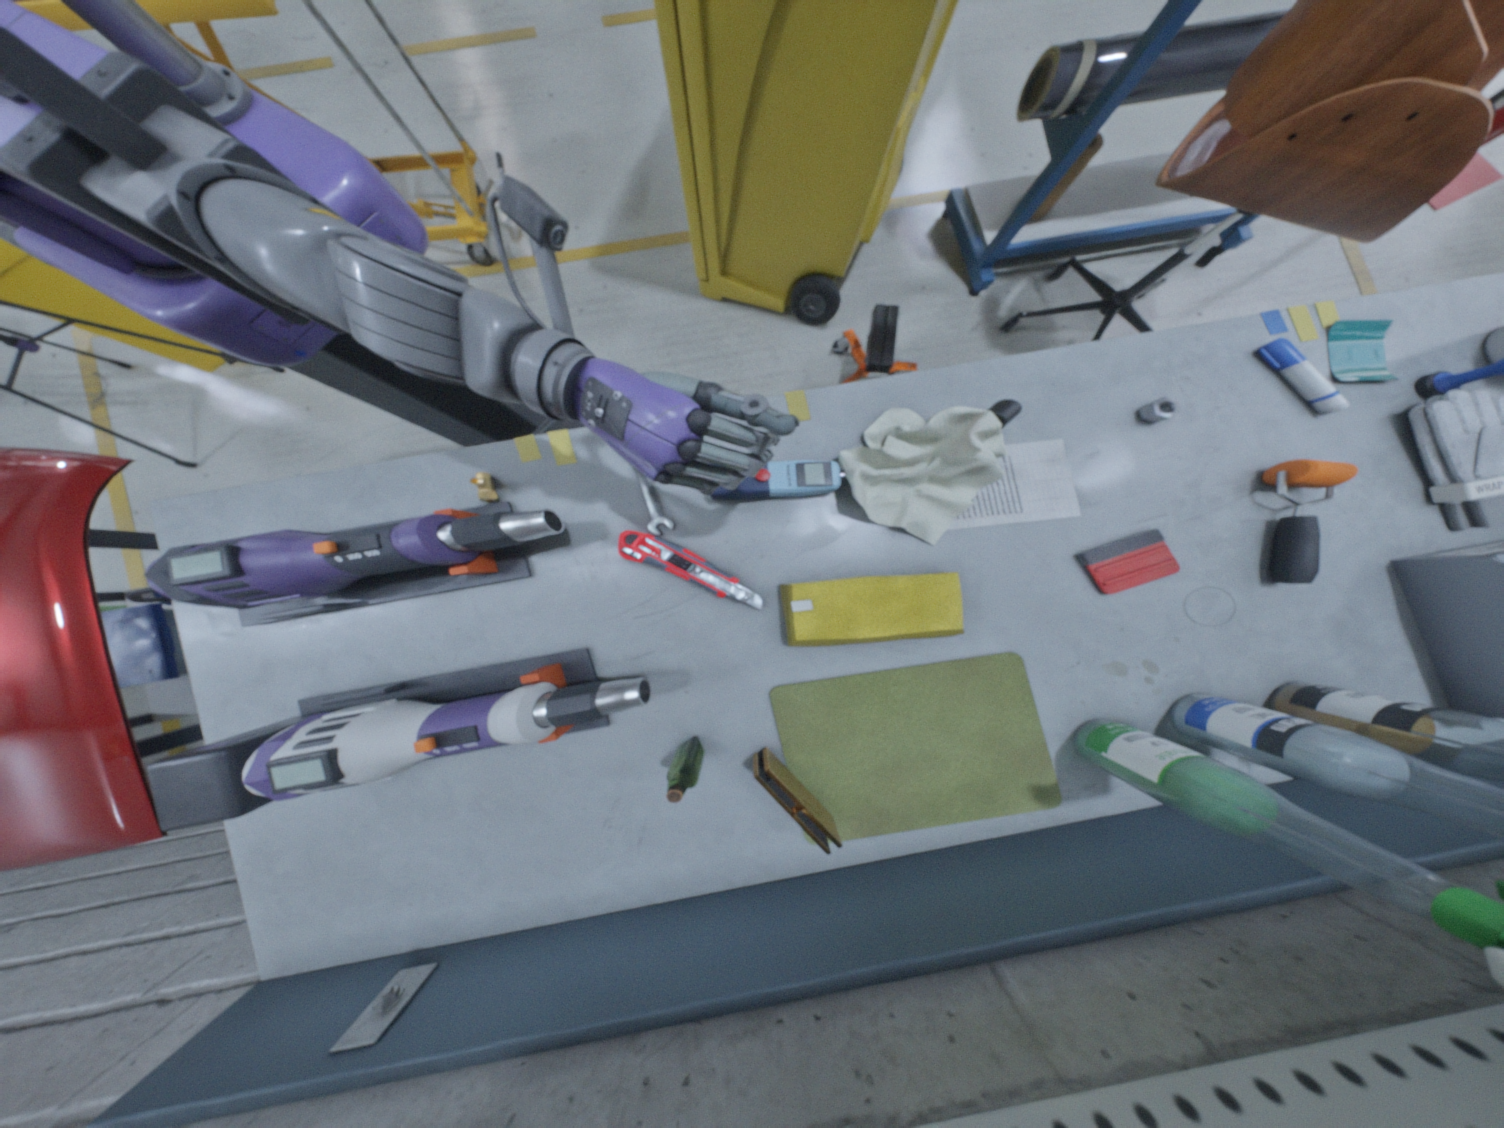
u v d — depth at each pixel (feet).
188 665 1.160
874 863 1.139
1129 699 1.184
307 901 1.126
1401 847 0.912
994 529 1.209
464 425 2.724
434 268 0.549
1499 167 4.503
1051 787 1.157
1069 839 1.101
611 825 1.147
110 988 1.238
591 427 0.707
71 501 1.544
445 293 0.553
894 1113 0.660
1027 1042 0.720
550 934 1.093
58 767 1.406
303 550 0.914
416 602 1.178
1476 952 0.734
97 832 1.421
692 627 1.182
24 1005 1.231
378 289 0.527
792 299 3.972
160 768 0.835
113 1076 0.957
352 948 1.120
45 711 1.410
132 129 0.490
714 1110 0.703
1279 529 1.186
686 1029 0.839
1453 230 4.452
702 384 0.623
